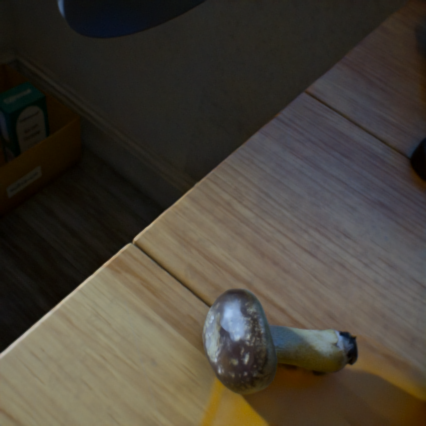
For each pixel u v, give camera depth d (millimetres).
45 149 1007
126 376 169
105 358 171
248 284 202
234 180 236
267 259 211
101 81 1017
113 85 998
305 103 285
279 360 168
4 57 1132
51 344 170
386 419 178
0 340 873
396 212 246
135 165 1093
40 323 174
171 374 172
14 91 985
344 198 244
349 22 604
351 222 235
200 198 224
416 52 349
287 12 650
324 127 275
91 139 1151
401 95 311
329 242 224
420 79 328
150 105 959
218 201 226
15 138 1006
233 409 170
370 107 296
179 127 941
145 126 1011
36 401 158
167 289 192
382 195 251
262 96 763
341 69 315
